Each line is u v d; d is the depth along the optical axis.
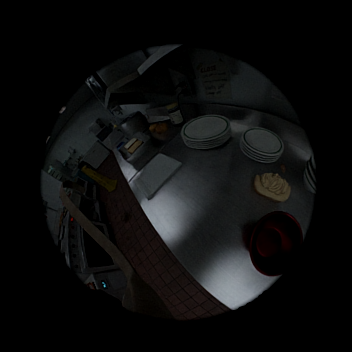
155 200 0.369
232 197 0.265
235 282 0.147
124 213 1.593
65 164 2.617
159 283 0.822
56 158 2.239
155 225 0.315
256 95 0.237
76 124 2.353
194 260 0.218
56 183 1.364
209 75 0.295
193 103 0.510
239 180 0.281
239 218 0.229
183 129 0.448
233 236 0.213
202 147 0.389
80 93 1.260
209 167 0.350
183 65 0.267
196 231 0.258
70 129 2.250
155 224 0.317
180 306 0.587
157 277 0.874
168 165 0.433
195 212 0.288
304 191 0.158
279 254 0.128
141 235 1.252
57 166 2.169
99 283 0.499
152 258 1.027
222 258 0.195
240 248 0.190
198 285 0.699
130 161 0.550
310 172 0.120
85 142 3.055
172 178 0.392
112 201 1.919
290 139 0.233
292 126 0.190
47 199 0.902
